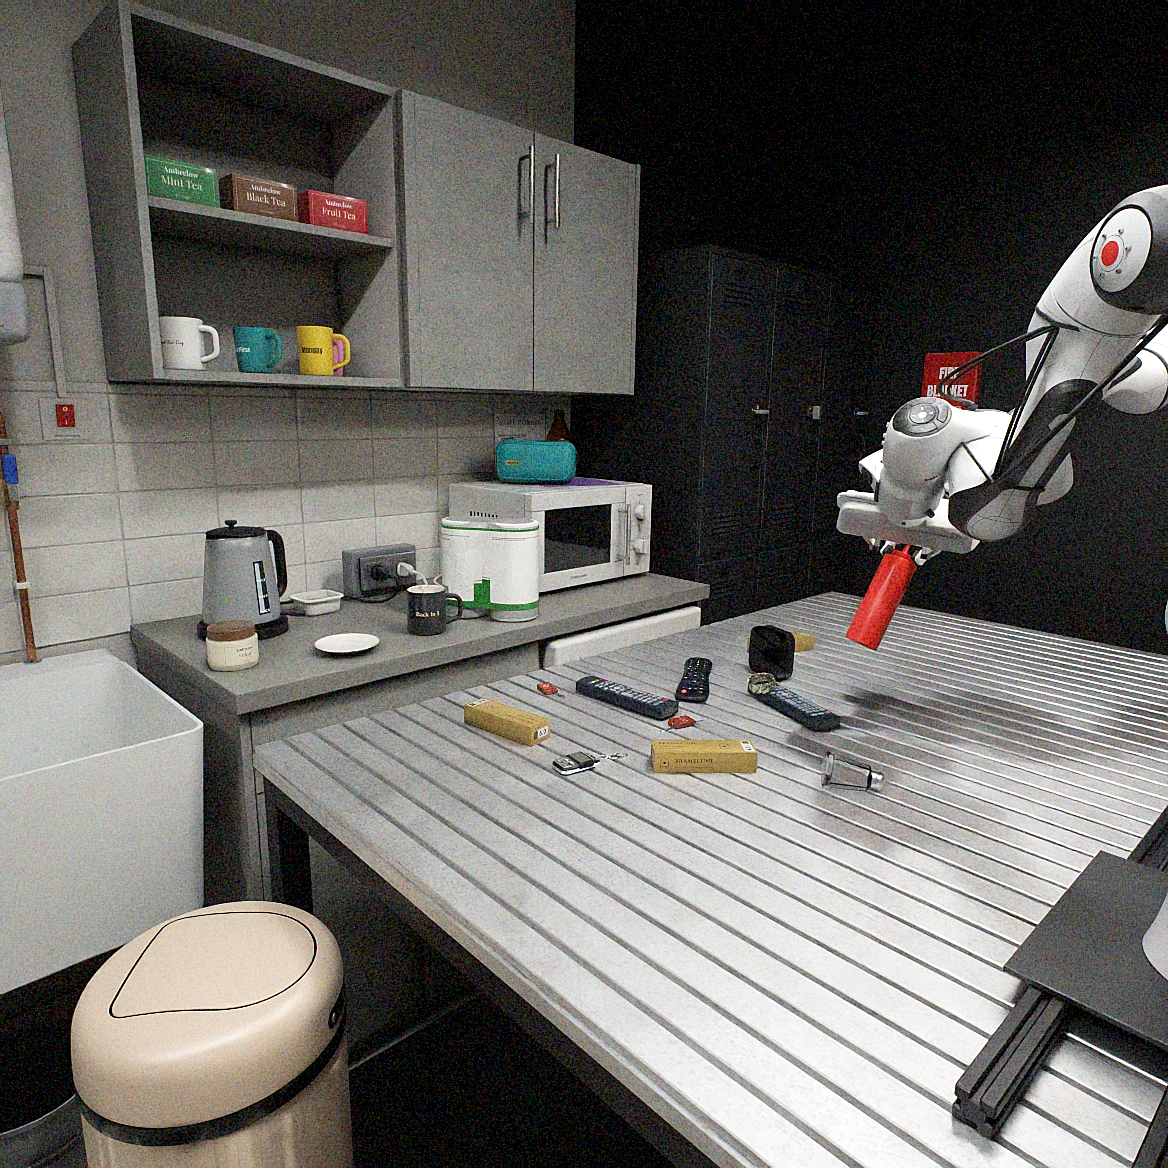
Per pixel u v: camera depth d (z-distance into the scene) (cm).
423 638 167.9
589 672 161.7
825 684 156.7
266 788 124.6
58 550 163.8
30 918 117.6
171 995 89.8
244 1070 85.6
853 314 274.4
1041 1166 57.2
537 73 227.5
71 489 163.7
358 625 177.1
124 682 161.2
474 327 190.8
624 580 228.0
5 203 126.8
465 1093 135.6
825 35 259.7
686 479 232.6
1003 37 244.7
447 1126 129.3
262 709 139.7
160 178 145.8
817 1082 63.5
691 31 258.4
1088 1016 71.0
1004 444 93.1
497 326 195.4
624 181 217.0
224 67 156.3
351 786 111.9
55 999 176.8
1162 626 236.2
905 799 110.4
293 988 92.7
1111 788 114.6
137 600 175.8
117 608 173.3
